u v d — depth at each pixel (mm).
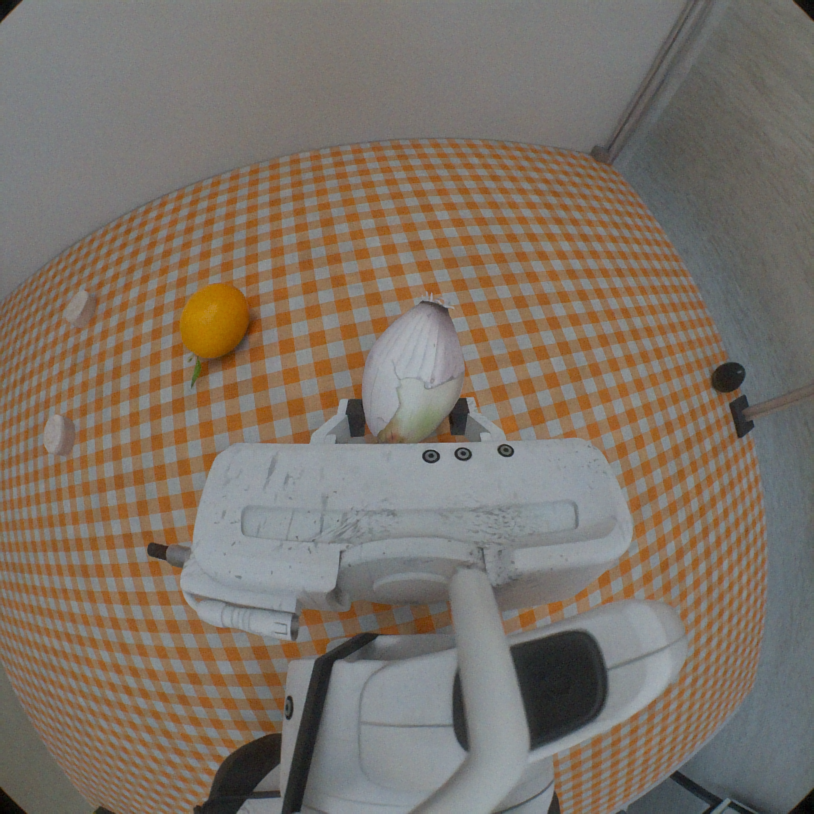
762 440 431
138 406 279
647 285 386
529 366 328
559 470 140
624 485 304
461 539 119
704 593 274
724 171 333
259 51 208
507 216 386
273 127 335
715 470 320
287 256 339
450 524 124
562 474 138
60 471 245
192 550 119
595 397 327
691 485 311
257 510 127
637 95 307
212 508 122
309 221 355
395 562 102
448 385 166
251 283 326
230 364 301
